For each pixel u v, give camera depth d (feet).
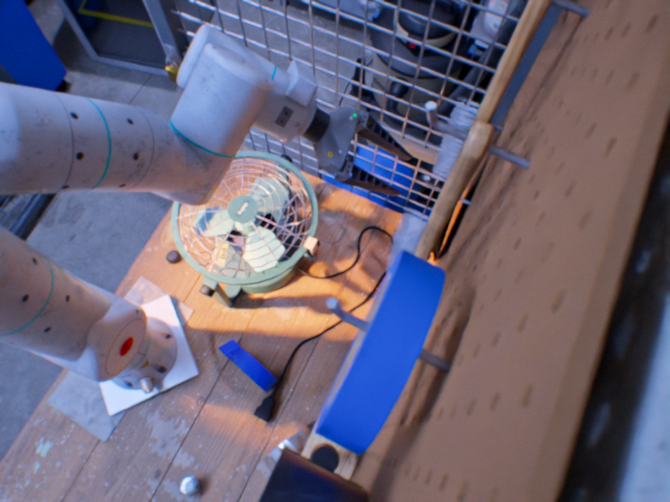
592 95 0.652
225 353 3.586
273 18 8.566
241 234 3.419
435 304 0.780
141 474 3.303
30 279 1.631
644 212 0.533
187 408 3.453
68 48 8.328
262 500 0.696
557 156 0.700
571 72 0.931
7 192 1.529
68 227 7.156
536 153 0.908
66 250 7.029
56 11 8.620
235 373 3.539
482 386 0.537
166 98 7.965
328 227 3.946
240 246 3.414
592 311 0.351
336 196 4.045
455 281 1.297
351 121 2.708
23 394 6.326
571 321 0.366
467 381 0.620
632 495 0.342
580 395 0.330
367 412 0.752
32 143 1.472
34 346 1.884
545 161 0.777
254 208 3.179
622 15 0.695
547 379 0.362
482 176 2.143
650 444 0.348
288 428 3.407
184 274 3.805
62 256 6.997
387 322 0.752
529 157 0.974
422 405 0.897
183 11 7.509
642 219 0.530
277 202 3.447
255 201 3.198
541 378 0.374
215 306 3.714
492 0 5.128
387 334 0.746
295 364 3.562
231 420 3.426
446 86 6.857
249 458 3.339
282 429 3.404
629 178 0.389
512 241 0.748
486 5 5.559
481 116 1.441
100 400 3.463
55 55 7.417
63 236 7.106
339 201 4.028
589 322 0.348
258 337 3.632
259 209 3.405
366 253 3.866
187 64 2.276
